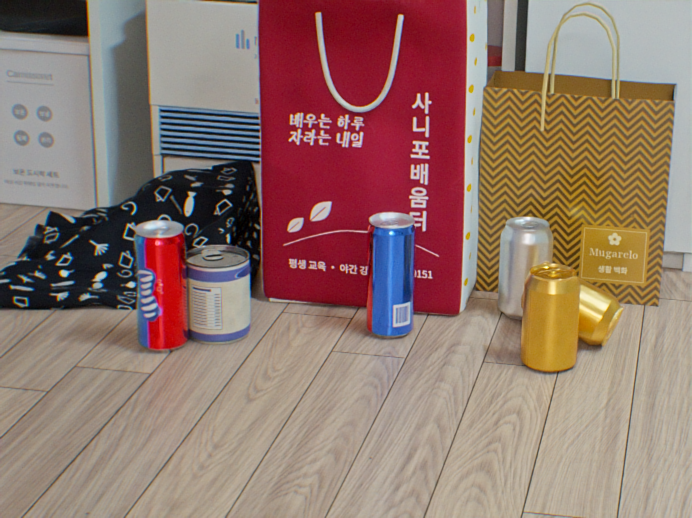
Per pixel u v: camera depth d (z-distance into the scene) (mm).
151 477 1430
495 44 2580
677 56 1944
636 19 1935
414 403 1615
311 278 1855
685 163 1989
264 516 1370
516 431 1562
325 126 1802
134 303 1840
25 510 1359
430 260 1828
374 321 1772
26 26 2134
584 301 1760
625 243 1903
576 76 1948
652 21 1933
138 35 2205
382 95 1752
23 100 2143
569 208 1899
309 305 1872
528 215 1909
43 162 2170
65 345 1718
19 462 1445
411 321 1786
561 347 1696
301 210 1824
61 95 2133
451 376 1687
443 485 1442
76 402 1577
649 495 1443
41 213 2164
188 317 1743
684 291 1985
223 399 1601
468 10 1735
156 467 1449
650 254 1905
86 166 2164
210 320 1728
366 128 1795
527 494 1433
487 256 1933
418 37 1753
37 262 1851
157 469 1445
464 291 1846
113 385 1621
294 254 1846
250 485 1424
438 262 1828
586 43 1953
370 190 1805
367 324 1786
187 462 1462
